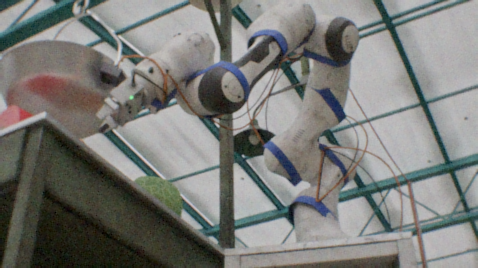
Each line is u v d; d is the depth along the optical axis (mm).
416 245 8671
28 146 980
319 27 1465
